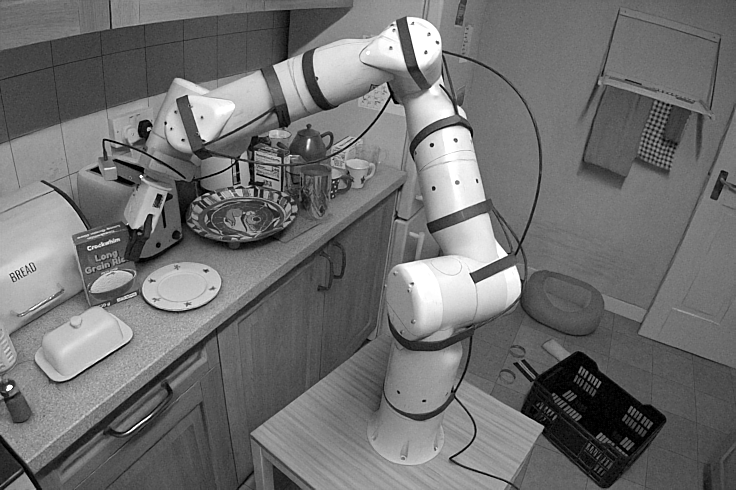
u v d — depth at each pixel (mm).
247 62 1663
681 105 1750
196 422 1116
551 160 2514
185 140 764
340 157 1702
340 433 952
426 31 716
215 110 755
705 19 1834
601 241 2567
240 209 1297
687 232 2165
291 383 1544
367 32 1604
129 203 955
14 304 845
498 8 2287
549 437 1868
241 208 1302
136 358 858
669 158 2123
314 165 1369
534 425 1011
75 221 983
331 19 1644
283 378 1477
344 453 912
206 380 1095
